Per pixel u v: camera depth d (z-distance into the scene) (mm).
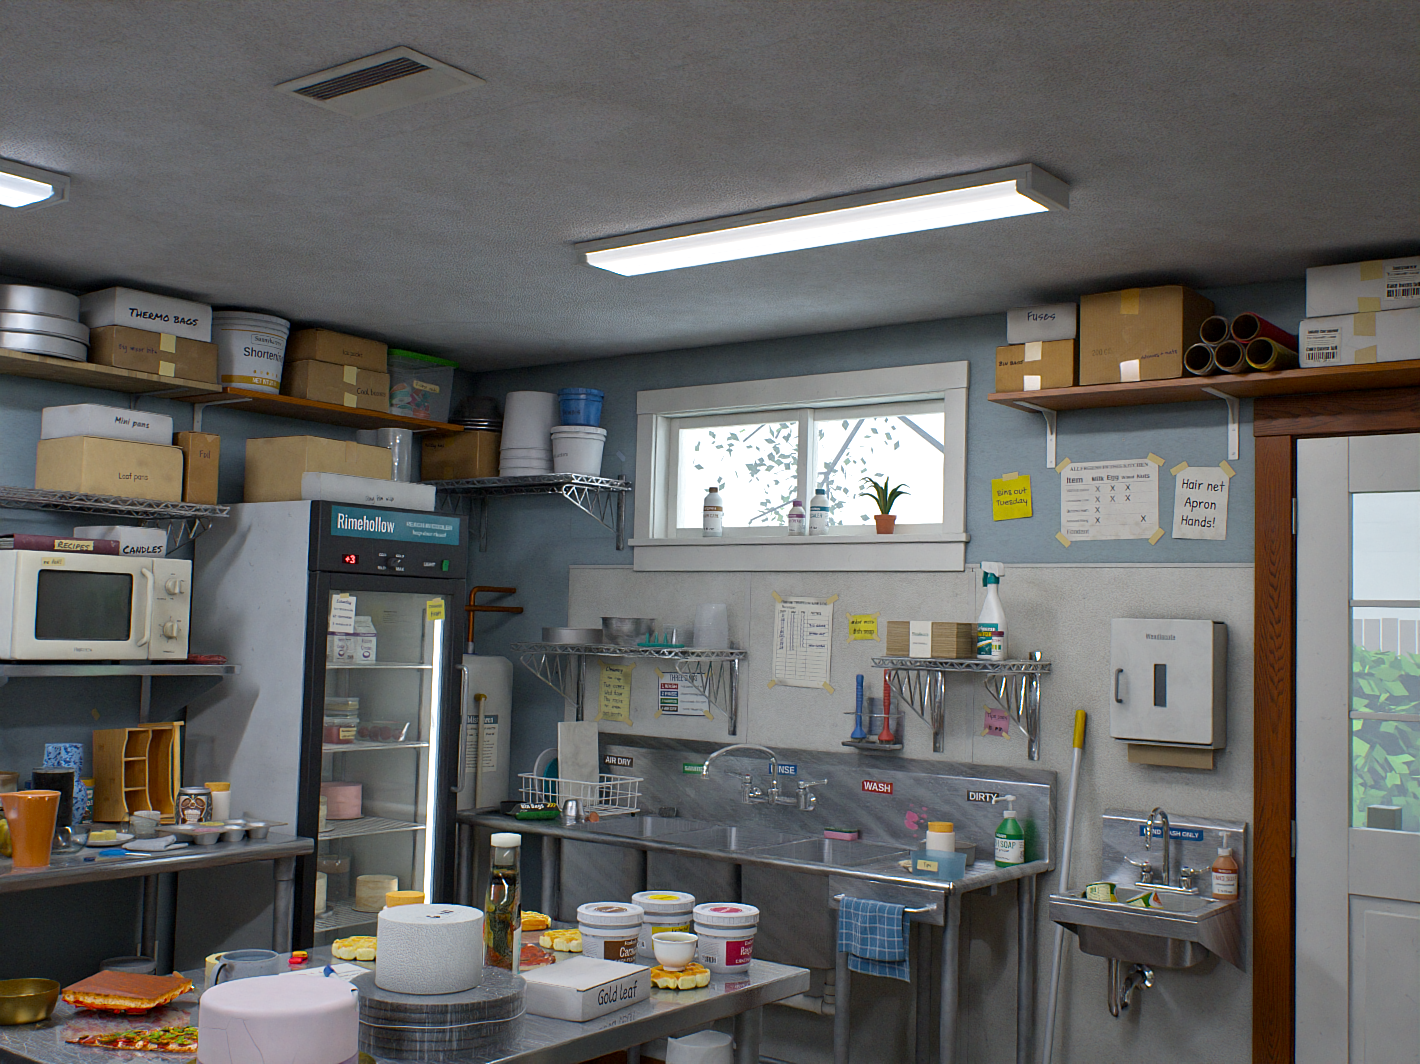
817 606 4690
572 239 3685
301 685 4330
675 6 2284
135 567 4113
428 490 4753
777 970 2690
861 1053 4488
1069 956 4117
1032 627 4250
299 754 4319
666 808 4877
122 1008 2246
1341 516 3771
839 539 4628
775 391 4826
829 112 2731
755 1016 2660
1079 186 3135
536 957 2675
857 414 4774
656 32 2386
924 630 4188
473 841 5054
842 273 3956
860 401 4697
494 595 5558
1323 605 3783
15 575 3870
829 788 4565
